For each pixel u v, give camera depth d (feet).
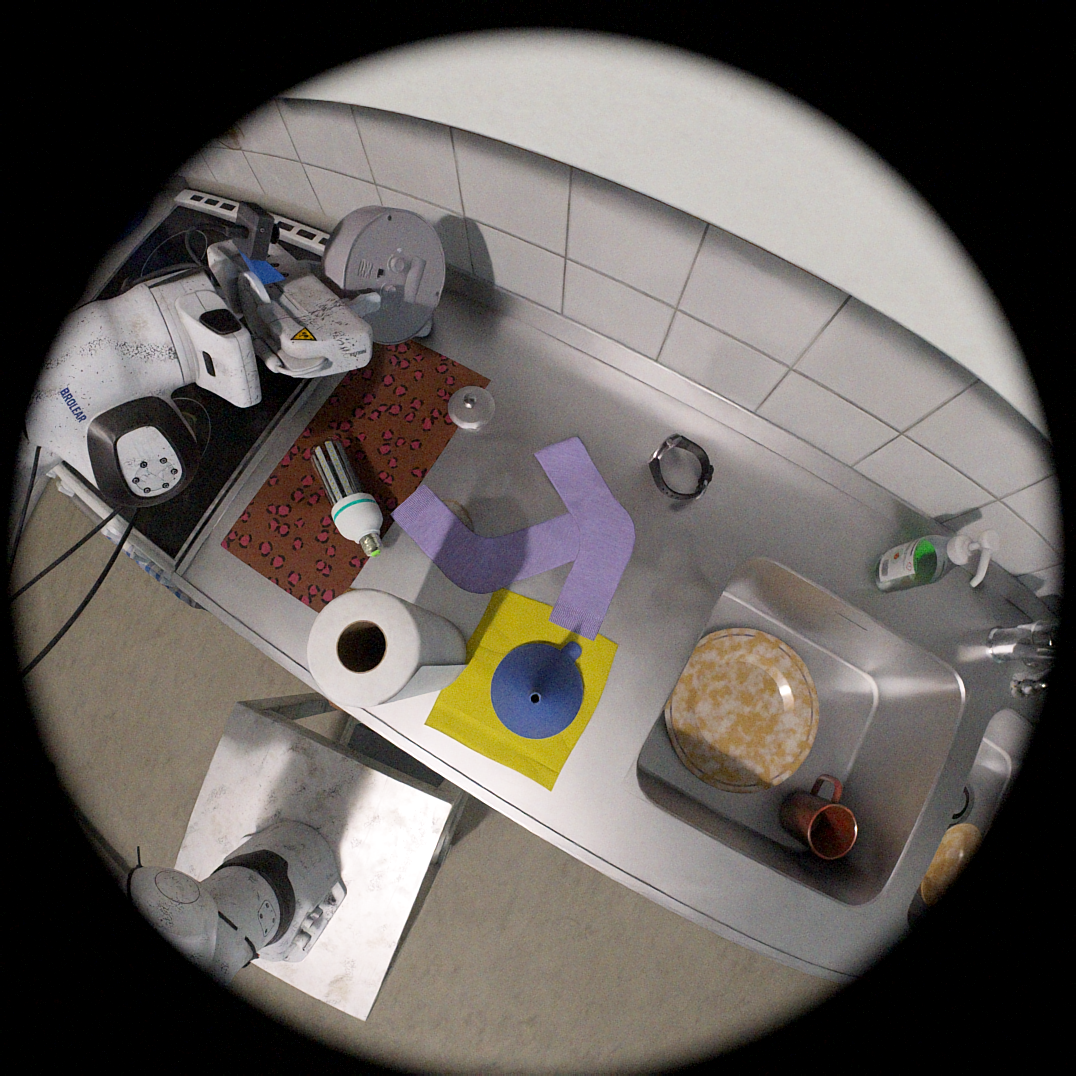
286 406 2.174
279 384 2.205
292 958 1.967
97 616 4.904
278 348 1.152
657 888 1.708
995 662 1.873
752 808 2.284
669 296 1.669
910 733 2.063
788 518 2.035
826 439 1.859
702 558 1.998
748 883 1.704
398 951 2.470
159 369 1.030
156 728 4.630
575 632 1.918
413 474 2.088
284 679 4.756
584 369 2.205
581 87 0.218
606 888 4.296
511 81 0.232
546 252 1.787
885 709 2.310
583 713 1.856
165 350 1.007
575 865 4.349
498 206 1.685
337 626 1.208
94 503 2.101
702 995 4.024
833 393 1.632
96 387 0.921
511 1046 3.919
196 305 1.008
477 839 4.409
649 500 2.057
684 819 1.778
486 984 4.084
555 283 1.923
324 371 1.222
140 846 4.329
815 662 2.446
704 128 0.209
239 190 2.409
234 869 1.651
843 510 2.043
